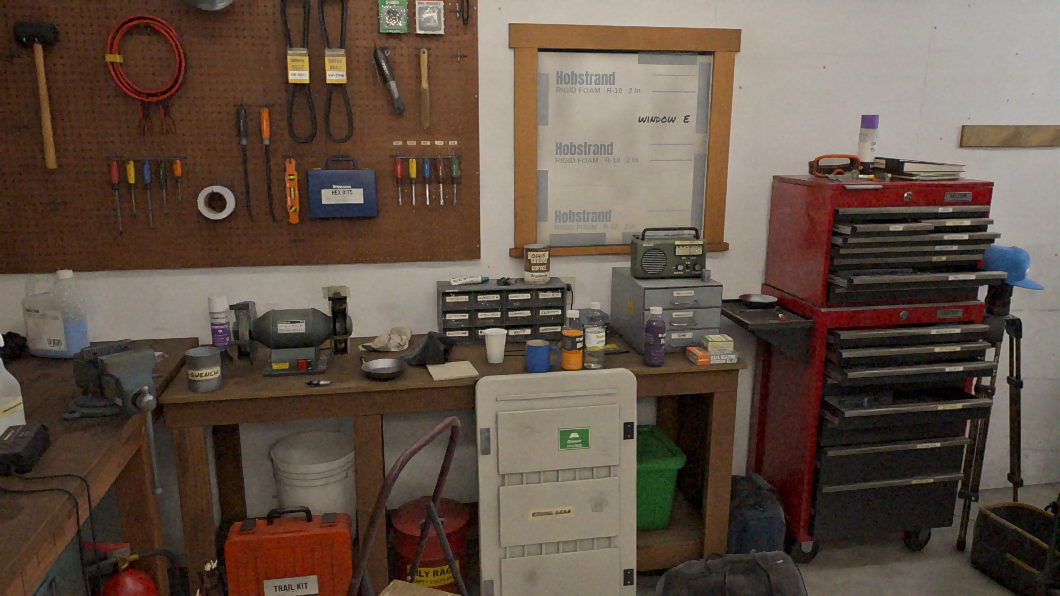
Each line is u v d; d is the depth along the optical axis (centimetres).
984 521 299.6
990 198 282.9
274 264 282.6
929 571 304.1
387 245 291.2
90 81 259.9
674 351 276.8
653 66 295.6
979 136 325.1
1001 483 372.8
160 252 274.3
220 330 276.4
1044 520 300.1
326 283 290.2
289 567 252.4
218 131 268.7
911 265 283.4
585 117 295.2
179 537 302.3
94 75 257.5
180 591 227.2
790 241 298.3
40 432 186.8
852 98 312.6
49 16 251.2
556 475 254.2
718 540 283.2
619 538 261.3
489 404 246.9
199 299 282.9
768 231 319.2
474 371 254.0
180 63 258.0
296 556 251.6
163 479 295.8
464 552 277.4
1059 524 250.2
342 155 277.8
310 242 283.2
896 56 312.0
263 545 249.0
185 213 272.8
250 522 254.3
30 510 159.3
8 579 139.0
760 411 328.0
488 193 293.8
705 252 282.3
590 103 294.4
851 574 301.9
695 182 309.5
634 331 280.4
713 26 295.2
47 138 253.9
